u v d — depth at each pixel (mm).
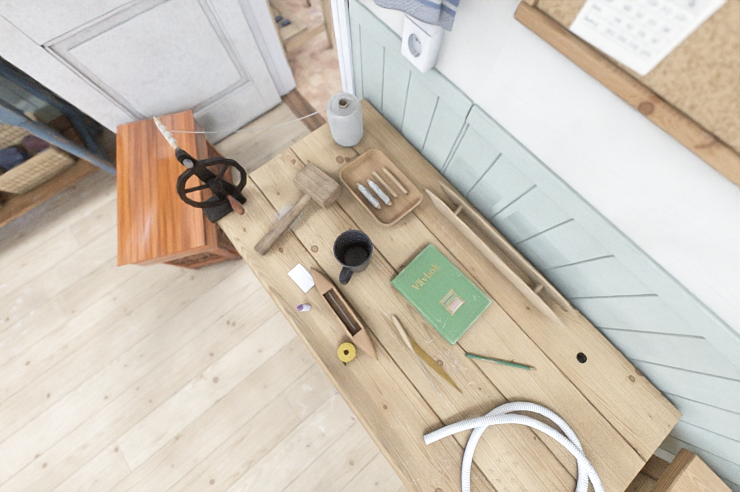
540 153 445
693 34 232
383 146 742
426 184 710
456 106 517
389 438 550
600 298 554
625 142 337
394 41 538
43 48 875
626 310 518
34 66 891
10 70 1195
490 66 416
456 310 603
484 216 703
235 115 1527
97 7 882
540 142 432
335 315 590
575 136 381
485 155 553
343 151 737
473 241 652
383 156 707
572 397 572
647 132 312
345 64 750
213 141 1564
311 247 661
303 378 1248
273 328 1309
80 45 927
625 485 530
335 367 587
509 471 535
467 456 530
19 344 1284
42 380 1242
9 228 1445
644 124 310
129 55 1030
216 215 671
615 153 354
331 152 736
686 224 341
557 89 360
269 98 1589
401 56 550
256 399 1223
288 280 639
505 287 636
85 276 1375
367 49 641
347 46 683
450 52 459
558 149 415
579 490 517
